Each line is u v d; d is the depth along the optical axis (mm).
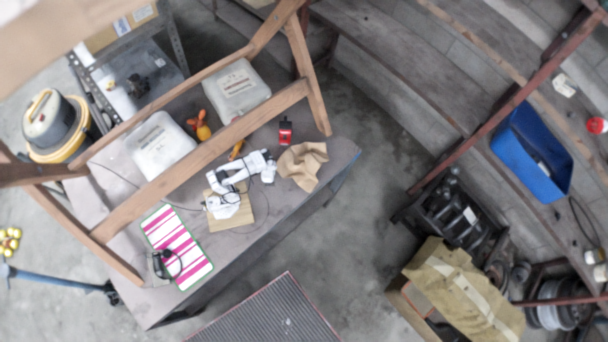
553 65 679
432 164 2001
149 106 878
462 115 1232
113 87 1187
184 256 903
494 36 886
